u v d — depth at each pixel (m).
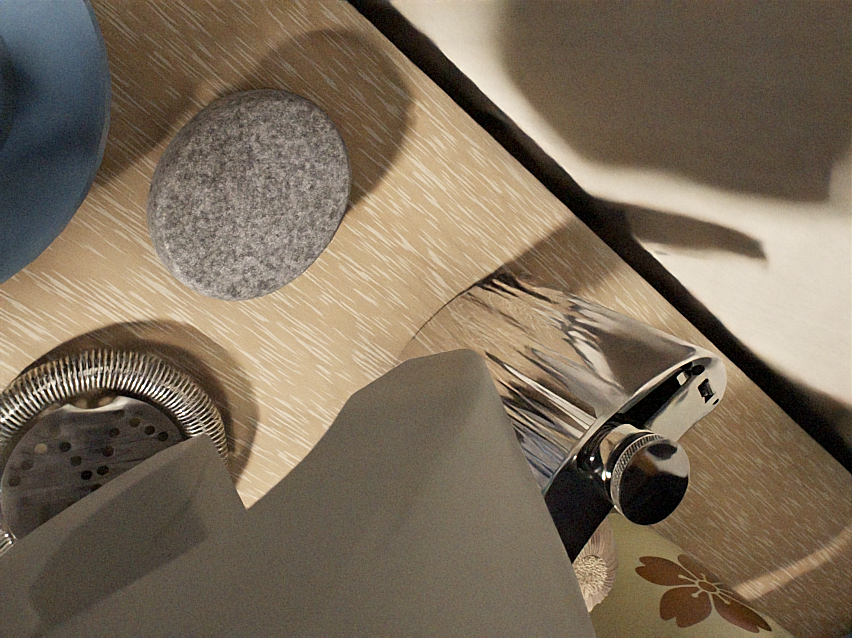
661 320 0.387
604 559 0.293
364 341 0.325
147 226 0.285
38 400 0.275
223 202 0.263
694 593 0.328
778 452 0.433
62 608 0.118
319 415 0.321
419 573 0.093
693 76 0.218
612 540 0.299
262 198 0.268
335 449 0.115
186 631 0.085
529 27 0.259
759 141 0.226
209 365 0.301
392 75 0.314
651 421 0.231
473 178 0.335
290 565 0.089
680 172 0.282
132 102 0.277
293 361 0.314
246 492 0.313
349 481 0.103
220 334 0.301
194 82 0.285
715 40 0.196
